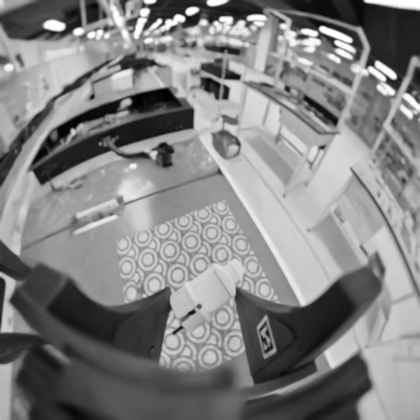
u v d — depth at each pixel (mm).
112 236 371
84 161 524
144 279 322
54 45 836
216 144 1893
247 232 421
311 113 1210
